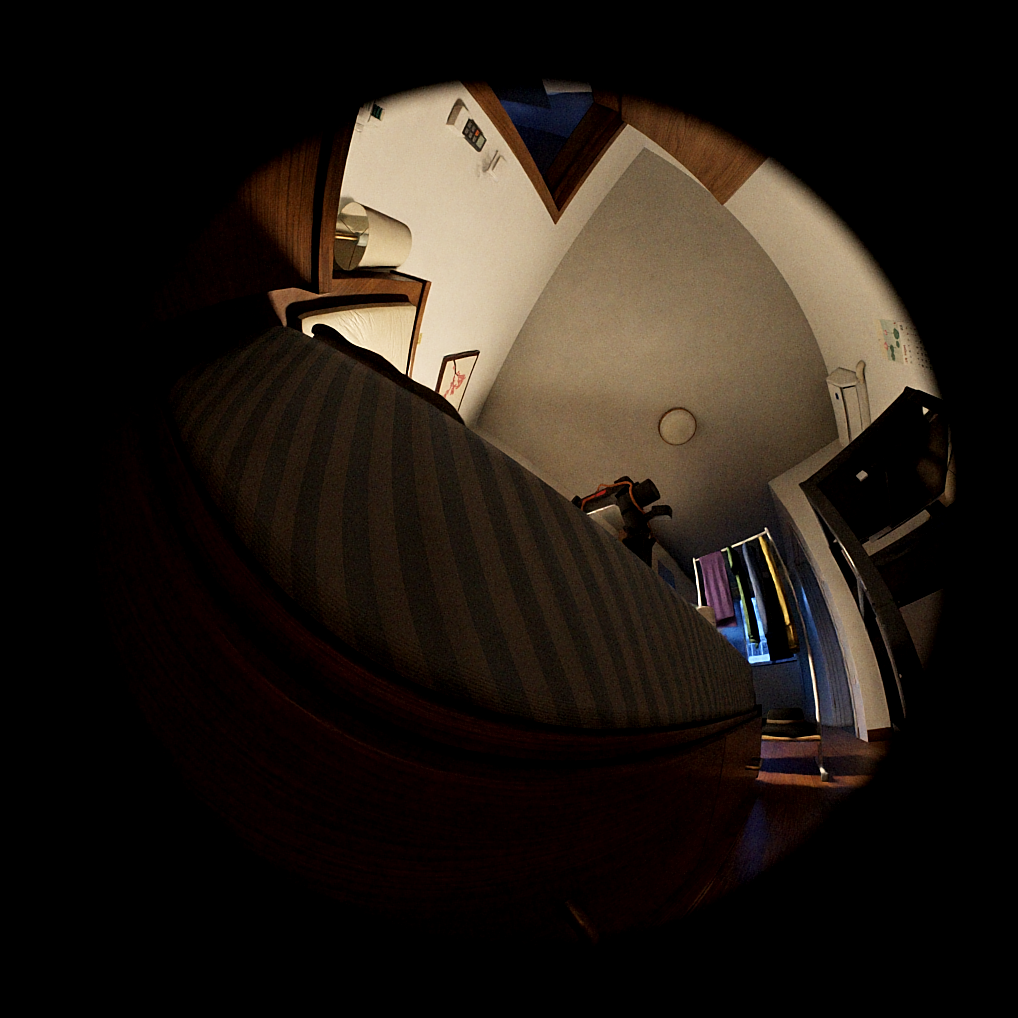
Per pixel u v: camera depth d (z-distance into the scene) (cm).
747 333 69.1
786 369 65.0
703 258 47.3
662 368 129.0
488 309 90.7
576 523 18.3
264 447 7.3
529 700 9.4
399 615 8.6
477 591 11.3
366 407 12.9
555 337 145.6
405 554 10.1
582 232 66.8
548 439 233.8
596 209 48.3
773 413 95.4
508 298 94.8
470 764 5.5
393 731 16.0
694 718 14.8
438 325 71.9
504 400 214.4
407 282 30.1
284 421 8.5
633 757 19.8
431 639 8.9
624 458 212.3
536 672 10.4
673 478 200.8
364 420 12.5
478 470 15.3
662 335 108.7
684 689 15.5
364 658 7.5
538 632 11.9
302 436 9.2
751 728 18.3
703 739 14.7
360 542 9.1
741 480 156.5
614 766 7.6
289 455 8.4
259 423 7.2
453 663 8.8
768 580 197.6
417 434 14.1
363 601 7.9
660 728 12.9
